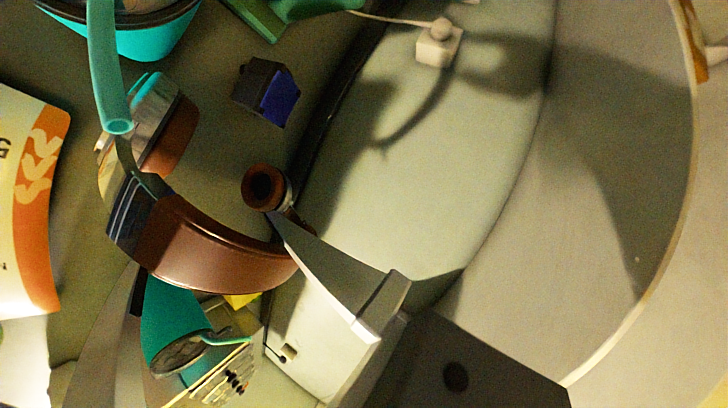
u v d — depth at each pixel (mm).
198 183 147
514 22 117
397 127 249
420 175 244
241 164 205
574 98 73
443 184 232
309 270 52
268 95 132
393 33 221
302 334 409
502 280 132
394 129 251
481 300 147
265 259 60
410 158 247
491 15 133
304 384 499
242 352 184
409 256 263
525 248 119
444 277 242
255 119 186
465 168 216
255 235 314
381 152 264
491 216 205
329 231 318
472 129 203
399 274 56
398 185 259
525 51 129
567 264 63
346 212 299
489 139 194
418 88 226
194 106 58
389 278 54
